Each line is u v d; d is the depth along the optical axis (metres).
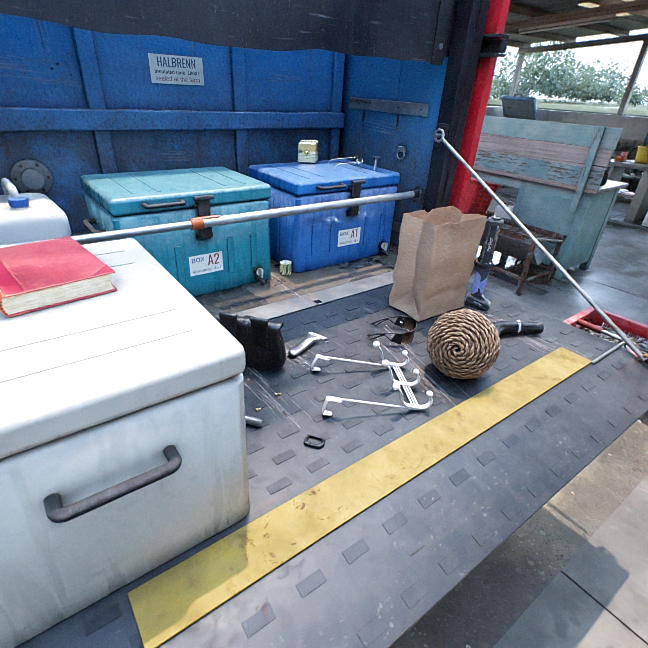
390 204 2.009
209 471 0.696
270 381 1.184
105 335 0.634
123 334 0.639
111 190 1.394
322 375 1.221
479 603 1.411
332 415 1.076
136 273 0.834
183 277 1.542
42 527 0.556
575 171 3.541
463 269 1.531
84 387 0.529
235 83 1.875
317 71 2.095
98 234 1.252
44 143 1.585
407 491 0.886
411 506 0.861
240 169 2.057
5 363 0.563
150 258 0.906
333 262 1.951
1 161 1.535
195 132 1.880
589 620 1.386
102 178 1.539
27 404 0.497
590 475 1.911
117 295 0.749
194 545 0.755
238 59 1.840
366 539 0.794
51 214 1.367
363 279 1.838
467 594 1.433
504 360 1.338
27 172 1.559
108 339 0.625
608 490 1.844
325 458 0.950
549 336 1.486
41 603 0.609
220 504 0.749
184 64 1.741
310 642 0.663
